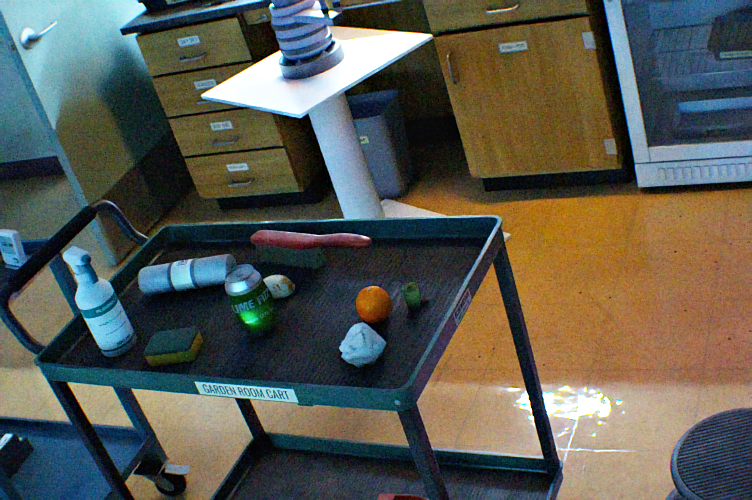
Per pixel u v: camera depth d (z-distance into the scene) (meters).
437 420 2.709
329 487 2.330
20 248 2.295
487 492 2.170
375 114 3.917
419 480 2.265
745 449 1.807
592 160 3.360
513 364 2.817
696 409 2.445
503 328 2.972
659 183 3.322
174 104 3.869
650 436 2.417
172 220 4.291
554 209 3.461
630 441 2.424
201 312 1.925
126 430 2.692
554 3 3.087
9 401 3.420
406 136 3.888
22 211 4.926
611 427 2.486
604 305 2.921
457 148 4.082
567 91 3.247
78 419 1.935
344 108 3.146
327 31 3.030
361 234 1.990
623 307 2.886
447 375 2.862
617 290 2.963
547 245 3.282
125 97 4.136
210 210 4.263
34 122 5.090
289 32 2.975
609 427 2.489
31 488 2.616
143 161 4.231
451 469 2.266
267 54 3.709
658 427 2.434
